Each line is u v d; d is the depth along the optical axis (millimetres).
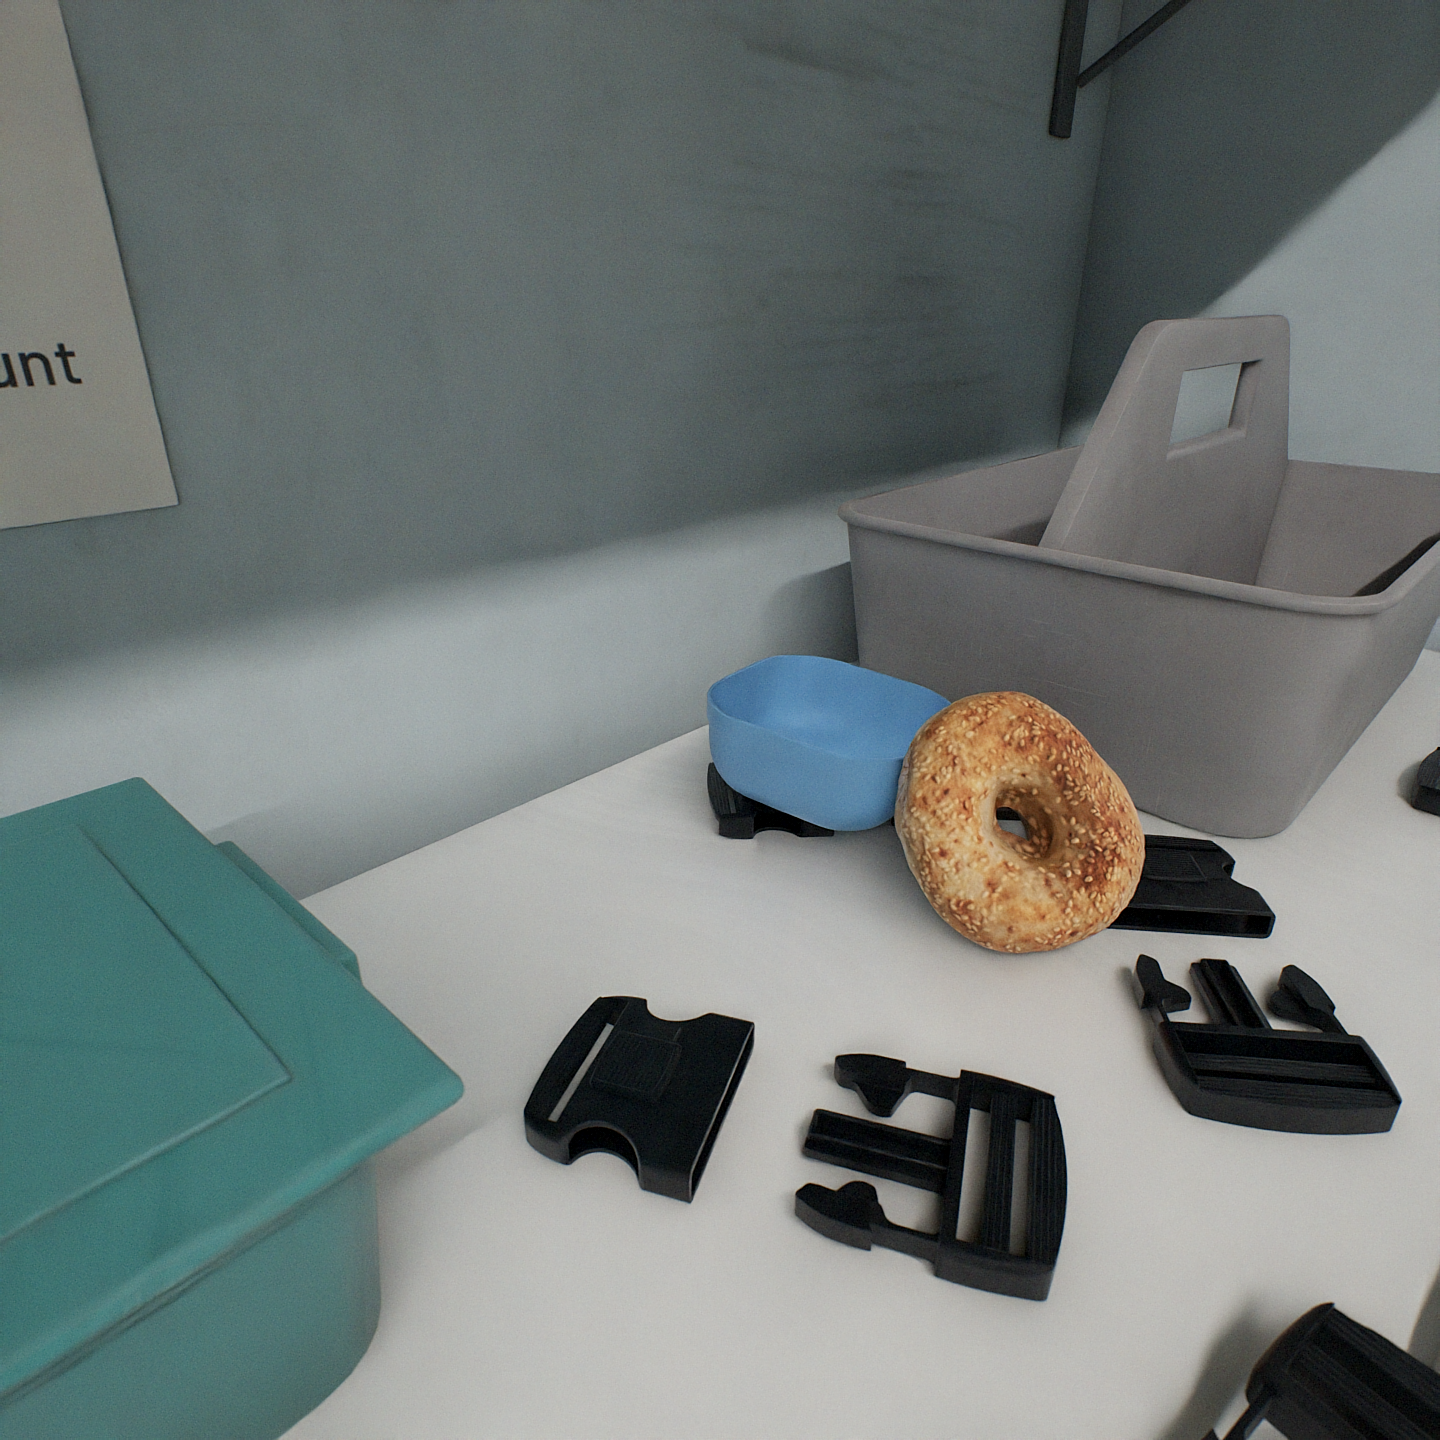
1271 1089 277
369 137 337
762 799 401
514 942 354
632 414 459
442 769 438
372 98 334
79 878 246
